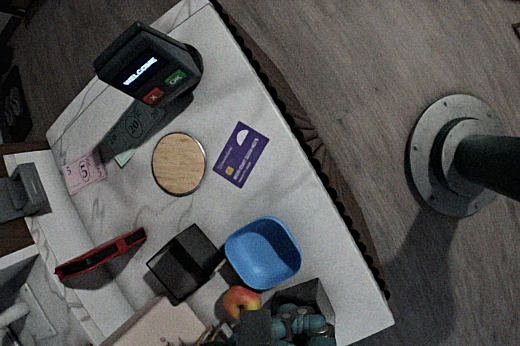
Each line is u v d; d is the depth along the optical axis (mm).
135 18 1288
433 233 1140
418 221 1149
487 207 1076
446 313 1158
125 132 508
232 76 460
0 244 344
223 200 485
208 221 495
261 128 461
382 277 493
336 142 1181
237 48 455
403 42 1078
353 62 1131
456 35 1022
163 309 460
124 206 526
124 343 347
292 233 470
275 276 462
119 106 505
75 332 429
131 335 368
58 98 1437
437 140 1021
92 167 532
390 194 1162
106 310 492
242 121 465
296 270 433
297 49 1167
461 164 903
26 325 481
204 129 478
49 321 445
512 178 564
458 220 1111
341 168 1189
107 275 547
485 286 1106
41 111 1479
